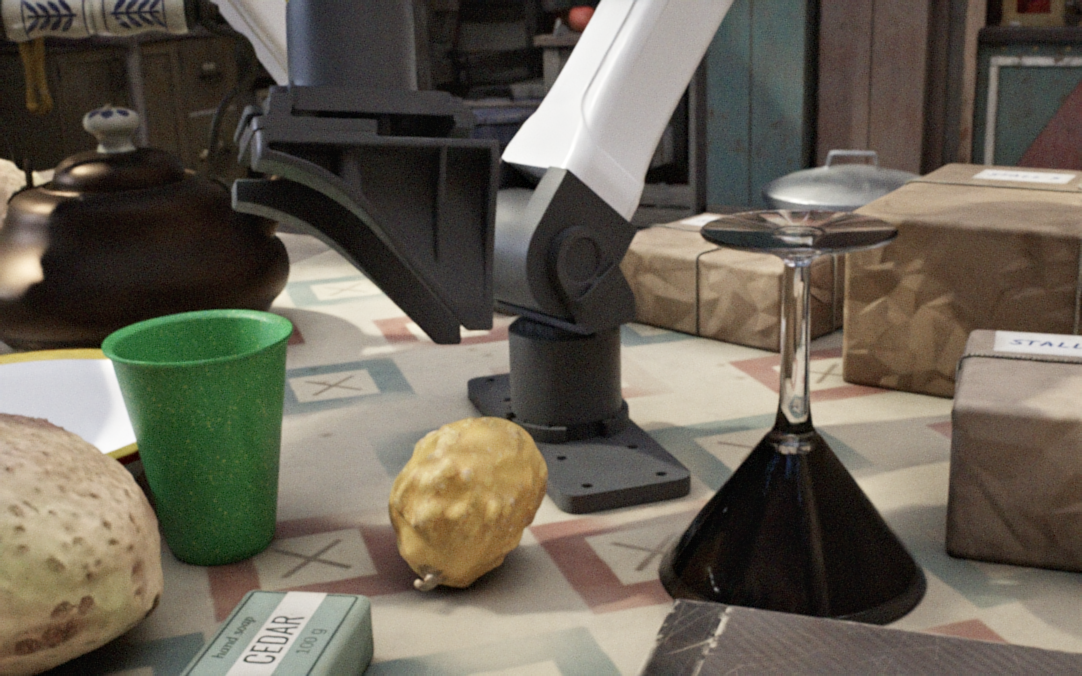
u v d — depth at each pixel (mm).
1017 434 554
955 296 759
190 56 5401
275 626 486
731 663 471
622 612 545
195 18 886
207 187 903
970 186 848
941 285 762
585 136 666
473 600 559
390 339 942
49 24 872
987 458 562
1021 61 3219
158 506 598
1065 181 851
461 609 552
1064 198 800
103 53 4987
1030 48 3207
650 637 524
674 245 938
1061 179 859
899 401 779
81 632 481
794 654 475
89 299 831
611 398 711
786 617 501
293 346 934
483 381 810
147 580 506
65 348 855
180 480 579
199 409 564
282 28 1034
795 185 2895
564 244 653
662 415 770
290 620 490
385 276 599
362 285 1099
